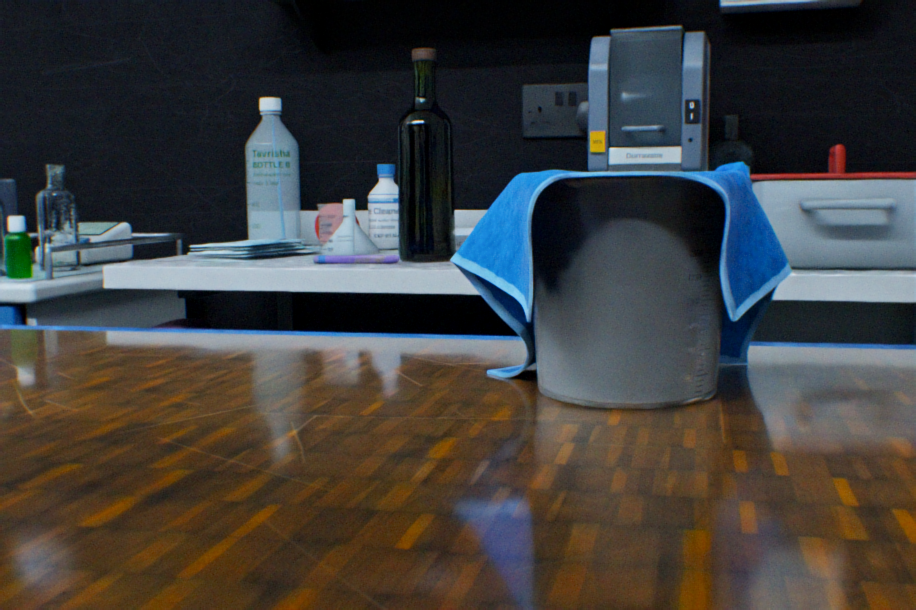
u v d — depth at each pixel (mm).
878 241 1198
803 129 1599
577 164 1695
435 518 493
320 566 433
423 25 1734
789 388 789
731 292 706
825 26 1573
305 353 978
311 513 503
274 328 1871
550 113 1688
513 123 1714
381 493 534
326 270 1316
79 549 456
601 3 1655
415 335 1101
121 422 701
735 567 426
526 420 693
